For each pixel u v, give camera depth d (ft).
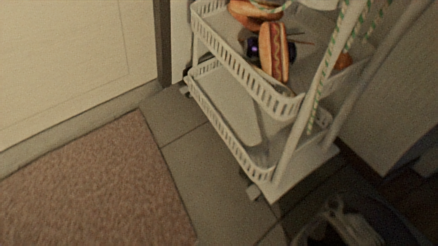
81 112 3.310
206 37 2.446
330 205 2.483
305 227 2.315
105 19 2.760
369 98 2.470
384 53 1.934
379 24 2.196
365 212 2.488
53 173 2.780
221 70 3.482
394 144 2.467
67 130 3.135
